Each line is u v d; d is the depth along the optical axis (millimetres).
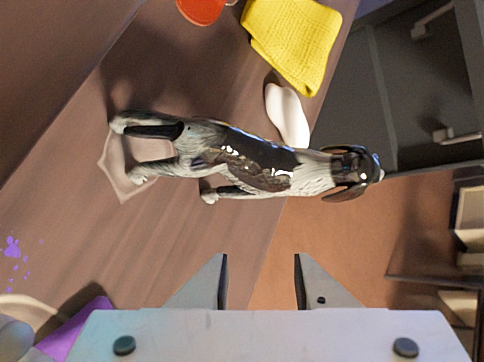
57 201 288
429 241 2357
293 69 460
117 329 113
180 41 380
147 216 333
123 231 318
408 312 115
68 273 287
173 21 378
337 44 560
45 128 106
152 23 362
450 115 1170
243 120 421
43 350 263
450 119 1171
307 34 483
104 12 120
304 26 485
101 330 113
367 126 1313
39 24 107
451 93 1158
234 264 387
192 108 379
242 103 423
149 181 339
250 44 439
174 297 154
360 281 1847
